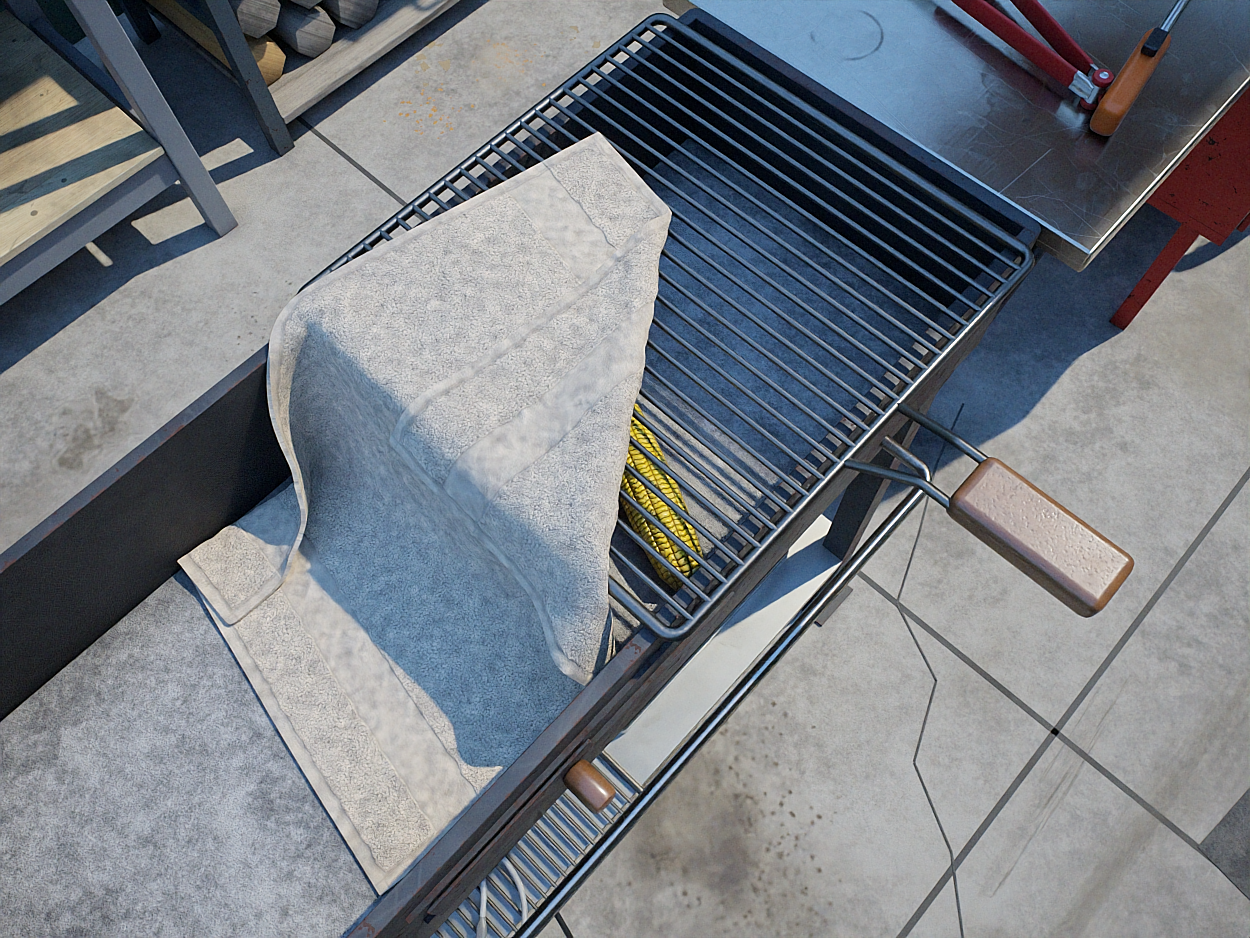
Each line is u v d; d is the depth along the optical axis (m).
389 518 0.797
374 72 2.067
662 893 1.389
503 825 0.612
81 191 1.630
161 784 0.727
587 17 2.123
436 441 0.672
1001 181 0.775
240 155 1.978
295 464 0.756
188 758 0.734
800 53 0.837
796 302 0.720
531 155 0.784
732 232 0.748
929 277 0.727
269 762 0.732
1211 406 1.697
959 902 1.376
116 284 1.850
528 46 2.090
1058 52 0.821
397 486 0.778
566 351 0.696
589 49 2.083
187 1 1.752
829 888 1.387
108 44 1.487
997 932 1.360
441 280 0.729
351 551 0.797
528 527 0.645
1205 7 0.850
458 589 0.778
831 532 1.323
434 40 2.103
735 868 1.400
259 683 0.753
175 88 2.058
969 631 1.539
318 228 1.897
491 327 0.710
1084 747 1.462
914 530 1.612
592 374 0.676
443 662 0.757
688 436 0.840
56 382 1.762
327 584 0.786
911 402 0.808
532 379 0.687
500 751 0.728
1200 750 1.457
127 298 1.836
